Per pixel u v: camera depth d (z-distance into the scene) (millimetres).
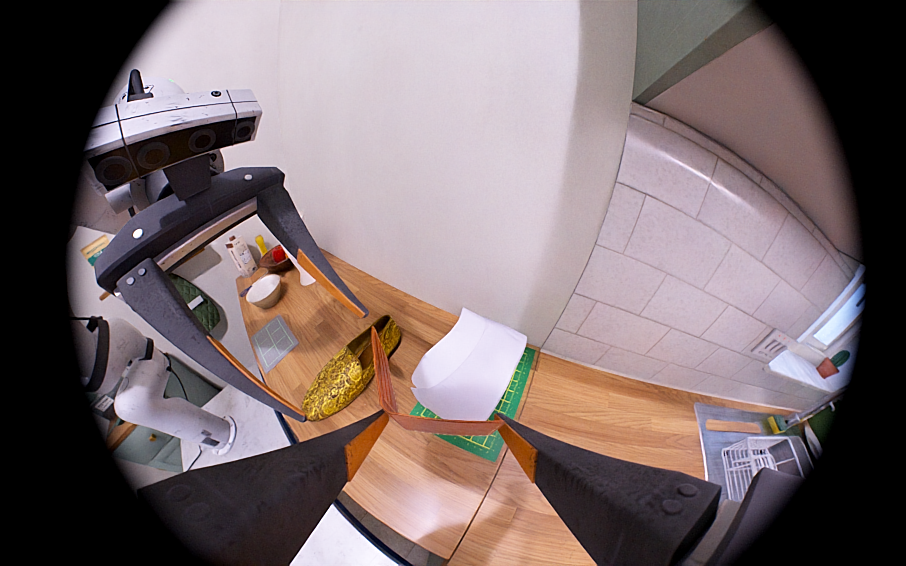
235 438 144
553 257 299
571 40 104
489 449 232
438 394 214
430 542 91
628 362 308
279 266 529
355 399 282
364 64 219
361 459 50
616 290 258
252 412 227
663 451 147
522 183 260
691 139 93
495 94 197
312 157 455
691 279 170
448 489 171
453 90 214
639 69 79
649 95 86
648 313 240
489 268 373
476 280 405
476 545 90
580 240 262
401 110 265
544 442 55
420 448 228
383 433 239
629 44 71
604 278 261
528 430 72
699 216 130
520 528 110
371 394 299
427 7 119
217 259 392
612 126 153
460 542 95
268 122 403
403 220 411
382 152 335
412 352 394
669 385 265
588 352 351
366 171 383
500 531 109
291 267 608
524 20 106
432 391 219
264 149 453
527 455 55
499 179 273
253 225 541
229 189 53
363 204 448
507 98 195
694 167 108
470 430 94
